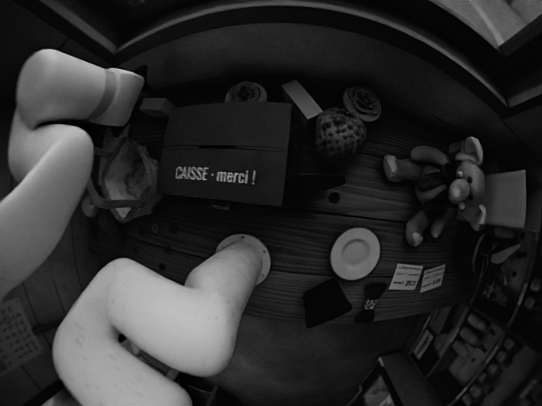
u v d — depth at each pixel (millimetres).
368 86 311
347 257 388
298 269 406
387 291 383
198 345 115
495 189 182
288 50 253
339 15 132
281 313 415
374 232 368
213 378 1465
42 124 58
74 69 58
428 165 311
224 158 286
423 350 873
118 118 210
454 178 239
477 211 209
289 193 398
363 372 1269
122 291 126
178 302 139
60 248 408
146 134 438
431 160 293
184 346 111
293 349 1337
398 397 594
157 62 258
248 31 204
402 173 332
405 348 1132
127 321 112
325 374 1316
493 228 526
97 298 110
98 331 92
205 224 425
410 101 299
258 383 1402
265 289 416
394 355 1156
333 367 1304
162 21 152
